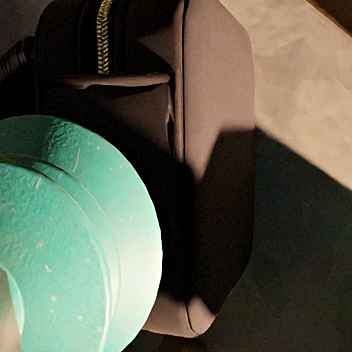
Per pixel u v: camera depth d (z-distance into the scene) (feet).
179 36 0.371
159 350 0.742
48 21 0.419
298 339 0.676
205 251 0.409
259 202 0.680
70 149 0.173
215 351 0.725
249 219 0.615
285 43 0.648
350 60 0.619
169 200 0.377
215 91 0.429
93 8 0.418
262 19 0.656
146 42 0.379
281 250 0.674
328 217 0.646
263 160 0.673
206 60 0.400
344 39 0.621
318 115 0.640
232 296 0.707
